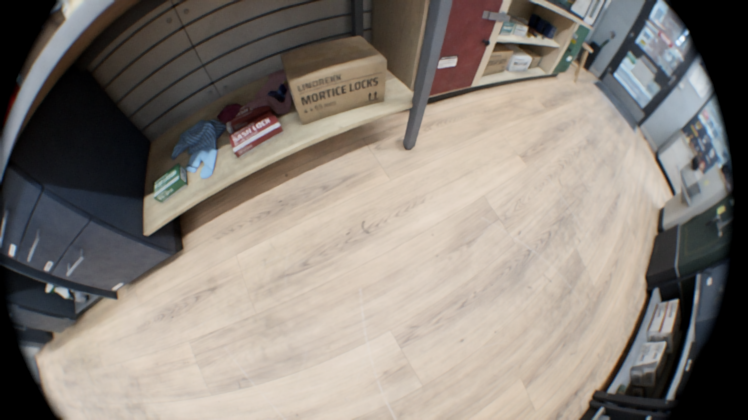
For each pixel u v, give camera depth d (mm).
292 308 685
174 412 447
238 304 681
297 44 770
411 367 604
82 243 295
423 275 728
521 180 880
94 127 324
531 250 749
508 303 673
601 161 967
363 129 982
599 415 282
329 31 778
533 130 1021
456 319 664
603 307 606
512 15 888
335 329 659
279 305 687
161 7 309
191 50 530
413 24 611
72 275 304
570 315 622
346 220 809
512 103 1109
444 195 848
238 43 628
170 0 311
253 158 621
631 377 308
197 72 624
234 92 771
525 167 911
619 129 1180
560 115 1114
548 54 1065
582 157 965
